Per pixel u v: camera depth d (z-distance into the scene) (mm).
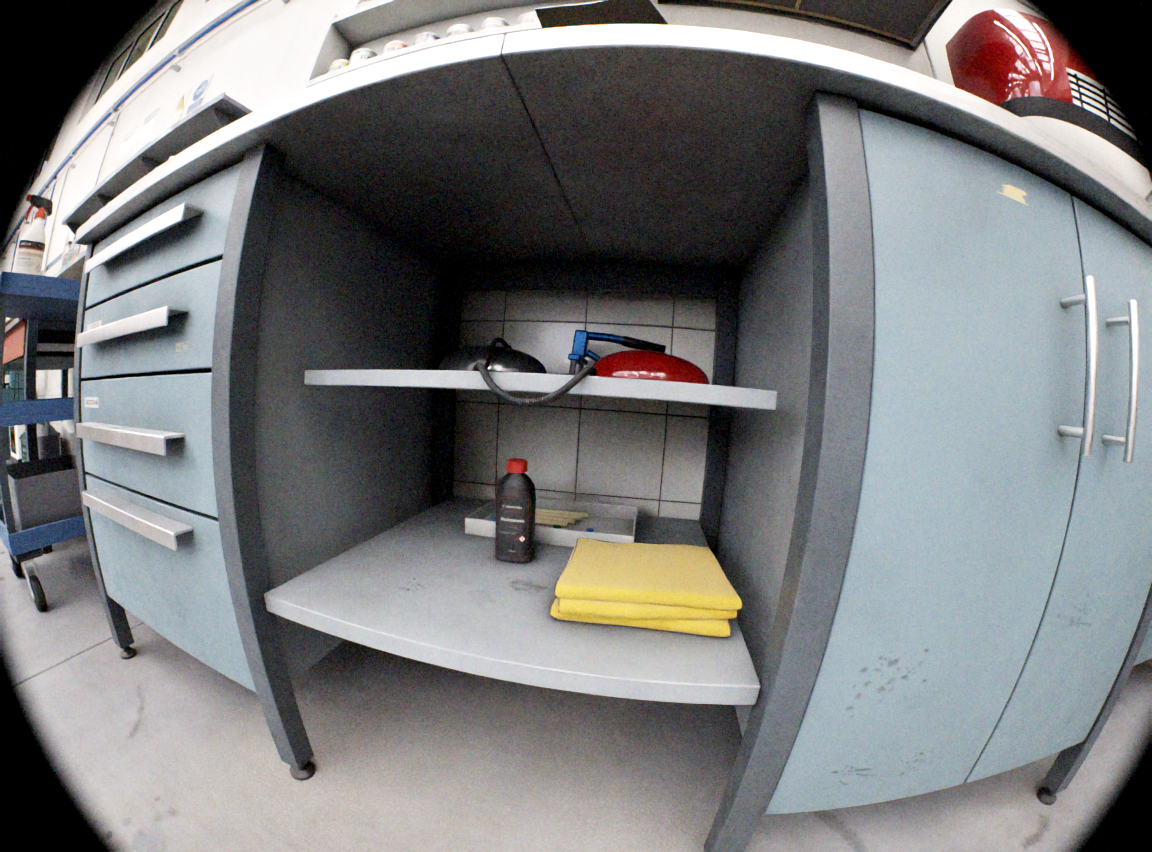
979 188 250
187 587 422
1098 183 189
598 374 650
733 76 268
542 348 987
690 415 964
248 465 401
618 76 289
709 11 803
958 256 265
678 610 450
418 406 879
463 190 530
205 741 431
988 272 261
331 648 600
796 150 364
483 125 370
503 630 438
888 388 290
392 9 794
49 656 376
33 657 341
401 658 821
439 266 887
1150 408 233
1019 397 270
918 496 296
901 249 273
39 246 408
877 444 296
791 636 318
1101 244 225
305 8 926
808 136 293
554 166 465
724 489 879
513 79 295
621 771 576
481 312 994
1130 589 258
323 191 481
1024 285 256
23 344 588
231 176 340
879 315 284
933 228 265
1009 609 292
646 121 357
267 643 419
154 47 1043
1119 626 265
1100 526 264
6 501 389
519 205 588
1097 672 275
